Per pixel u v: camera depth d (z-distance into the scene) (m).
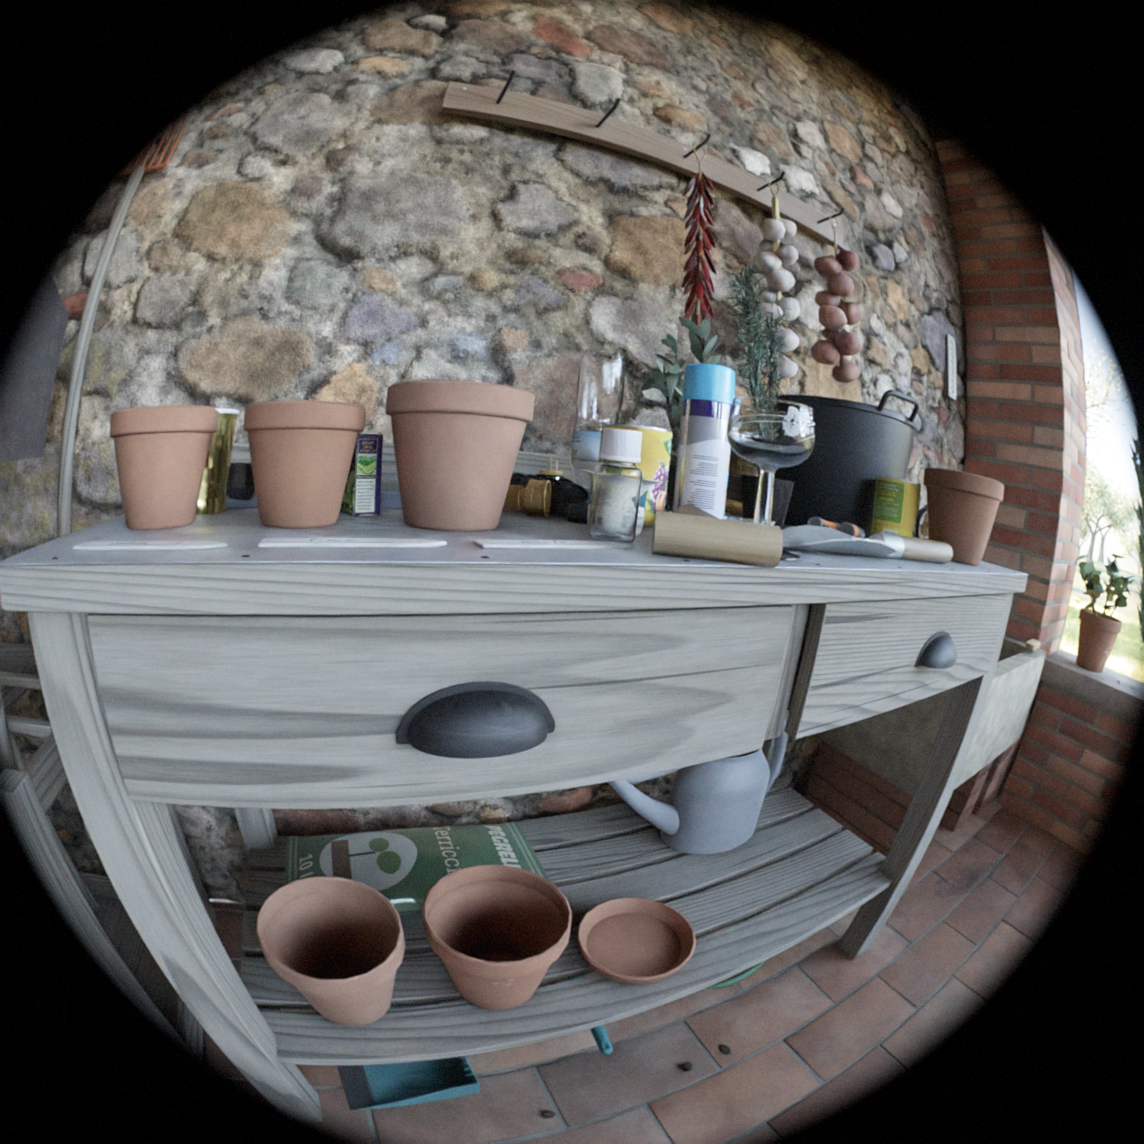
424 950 0.638
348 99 0.580
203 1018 0.303
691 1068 0.588
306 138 0.580
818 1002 0.703
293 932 0.508
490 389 0.364
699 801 0.879
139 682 0.243
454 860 0.736
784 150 0.898
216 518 0.392
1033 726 1.199
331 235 0.657
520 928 0.629
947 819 1.215
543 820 0.992
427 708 0.311
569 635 0.340
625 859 0.886
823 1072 0.526
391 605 0.283
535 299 0.807
